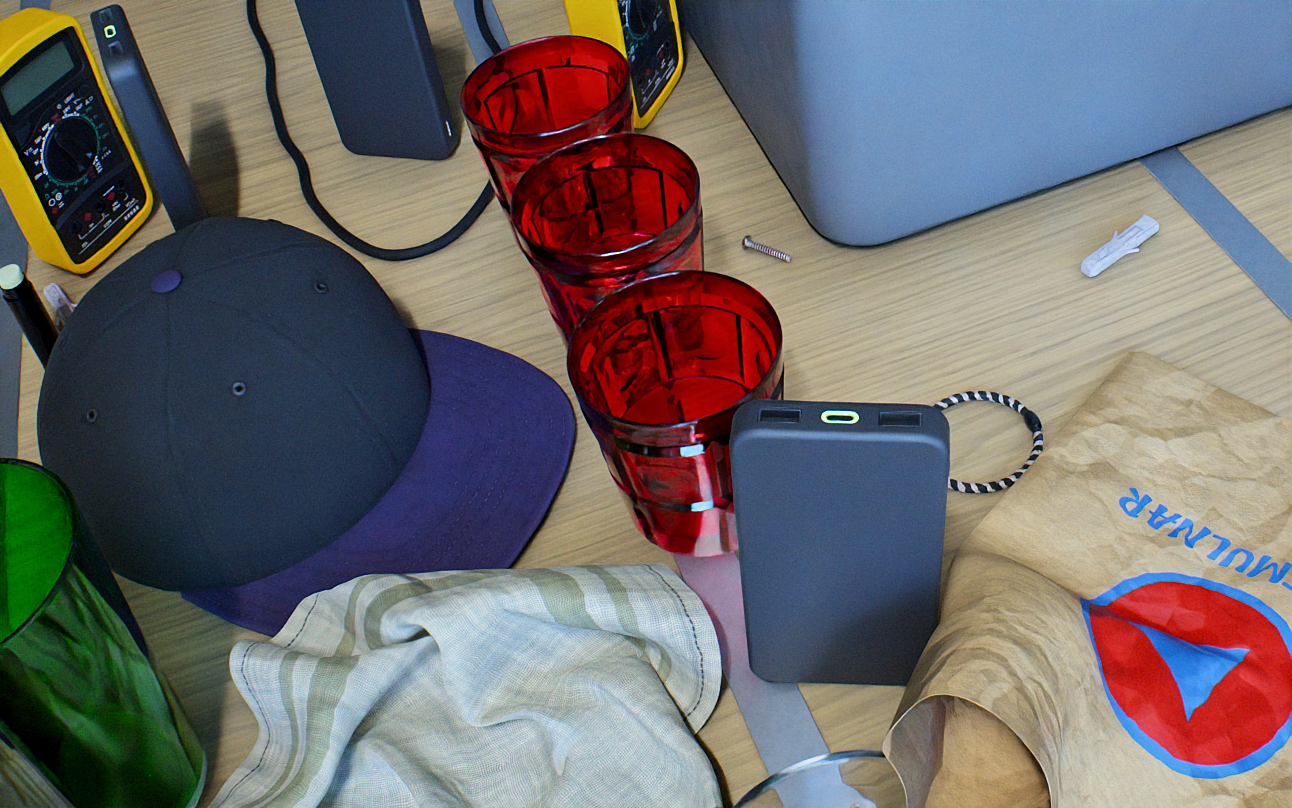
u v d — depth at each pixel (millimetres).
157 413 533
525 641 529
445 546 575
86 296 587
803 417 444
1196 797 482
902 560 478
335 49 753
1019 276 707
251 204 772
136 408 534
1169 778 483
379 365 595
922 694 435
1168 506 589
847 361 667
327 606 546
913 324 684
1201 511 587
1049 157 732
